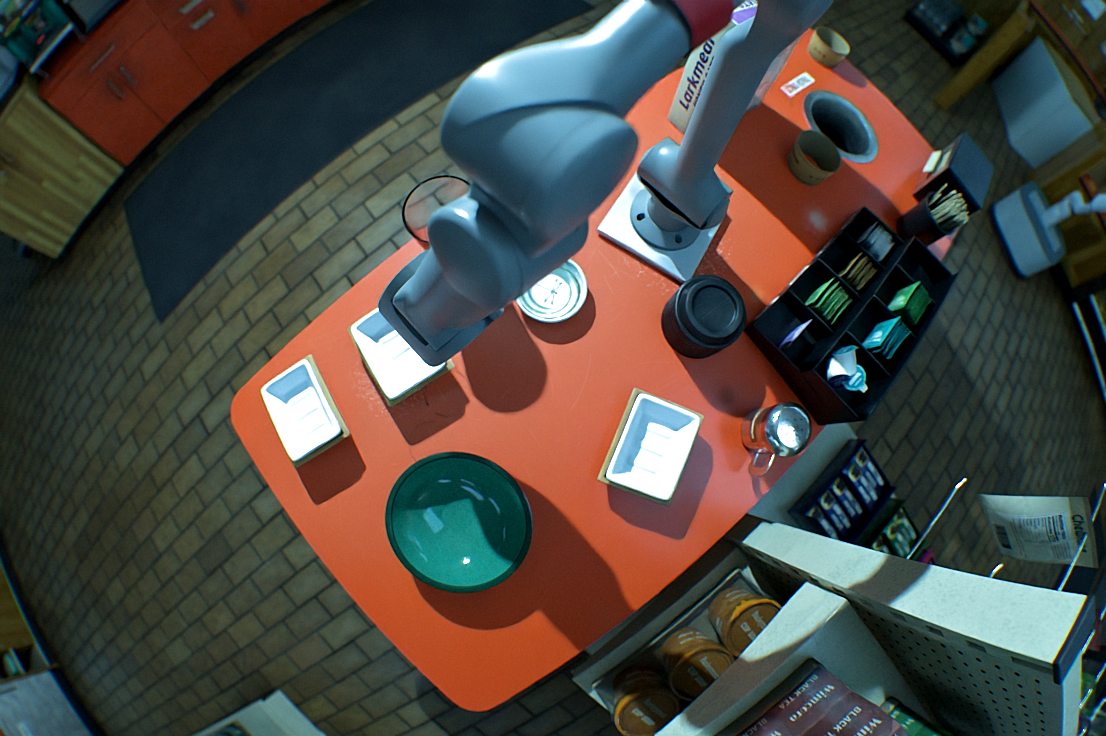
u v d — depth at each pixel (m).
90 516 1.326
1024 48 1.579
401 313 0.386
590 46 0.173
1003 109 1.897
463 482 0.580
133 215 1.604
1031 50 1.392
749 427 0.579
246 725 1.068
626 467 0.580
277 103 1.708
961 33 1.776
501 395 0.617
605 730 1.261
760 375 0.628
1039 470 1.436
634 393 0.584
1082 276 1.426
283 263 1.560
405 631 0.552
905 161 0.717
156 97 1.410
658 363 0.629
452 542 0.571
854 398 0.567
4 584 1.006
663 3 0.163
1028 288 1.633
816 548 0.449
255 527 1.376
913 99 1.832
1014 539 0.294
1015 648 0.128
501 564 0.541
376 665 1.296
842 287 0.619
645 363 0.628
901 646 0.328
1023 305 1.610
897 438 1.473
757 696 0.334
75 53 0.832
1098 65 0.975
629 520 0.589
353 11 1.834
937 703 0.303
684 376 0.626
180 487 1.388
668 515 0.591
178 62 1.362
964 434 1.476
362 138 1.662
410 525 0.556
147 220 1.597
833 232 0.675
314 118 1.684
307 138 1.663
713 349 0.569
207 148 1.667
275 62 1.769
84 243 1.584
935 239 0.606
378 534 0.578
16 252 1.404
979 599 0.193
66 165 1.190
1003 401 1.506
